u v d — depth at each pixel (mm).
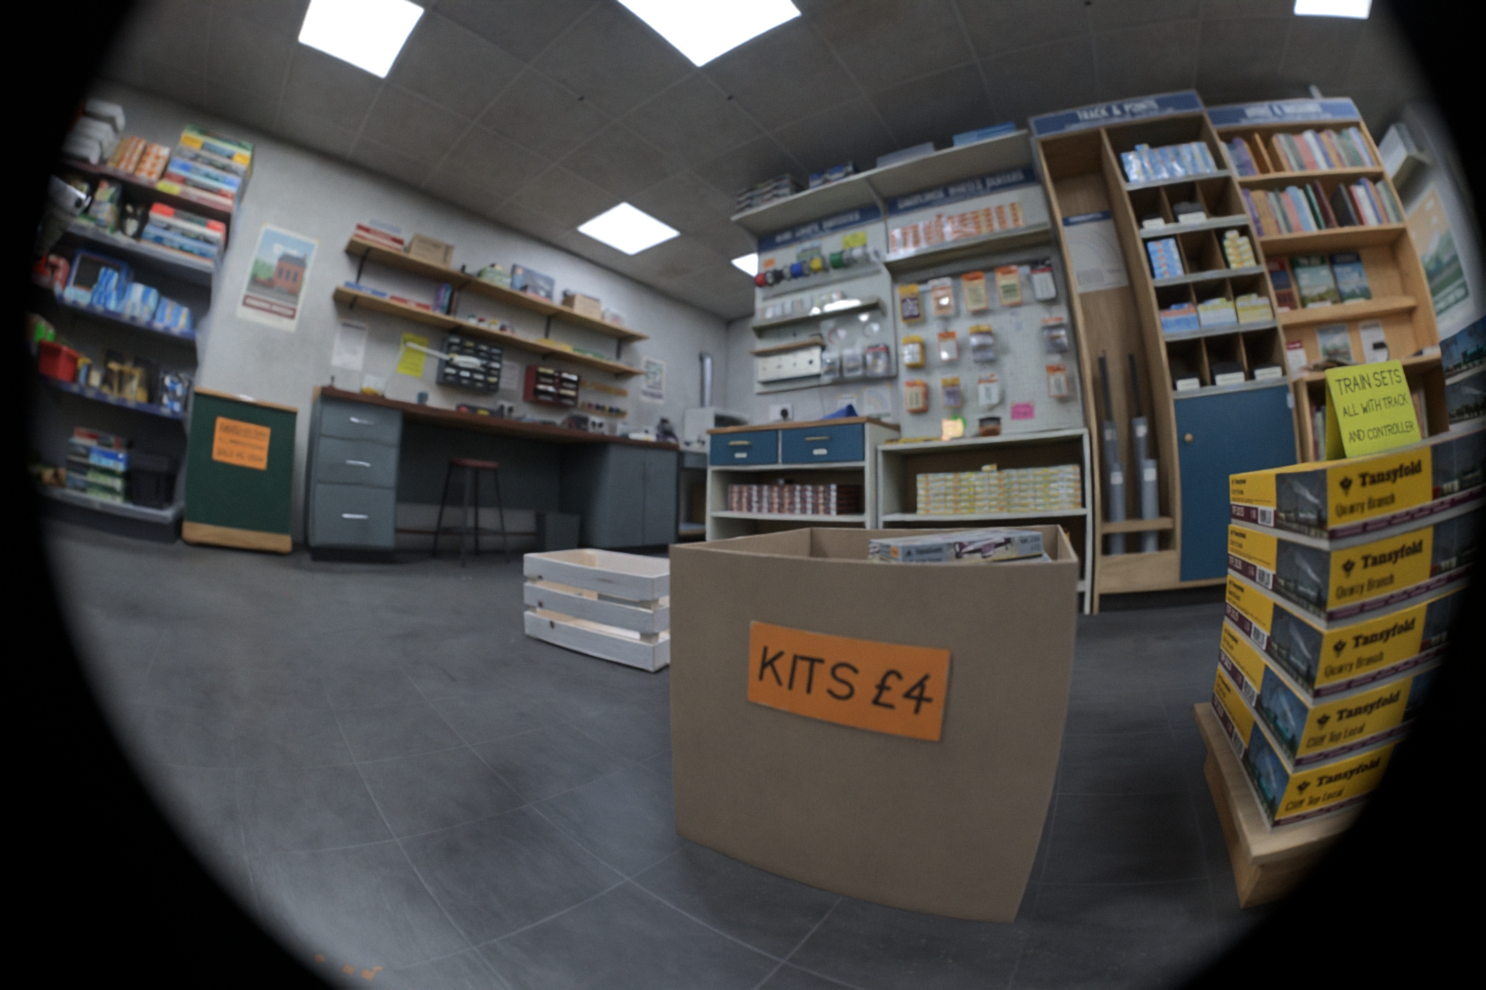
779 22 1779
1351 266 1080
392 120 2074
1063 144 1815
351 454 1873
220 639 605
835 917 330
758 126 2489
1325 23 774
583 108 2277
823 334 2717
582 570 1297
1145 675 826
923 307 2405
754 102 2302
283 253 1979
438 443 2809
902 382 2412
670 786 628
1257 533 389
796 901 363
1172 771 438
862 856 376
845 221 2758
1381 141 1117
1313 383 1044
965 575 407
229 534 1318
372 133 2131
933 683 396
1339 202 1059
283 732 434
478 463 2510
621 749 738
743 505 2458
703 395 5080
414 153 2406
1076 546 1792
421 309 2599
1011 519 1988
